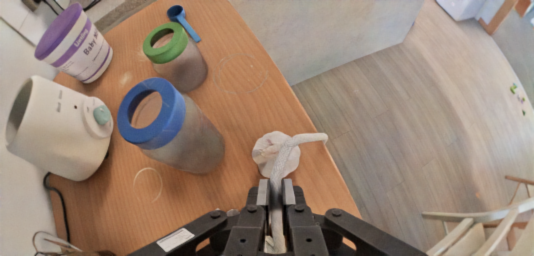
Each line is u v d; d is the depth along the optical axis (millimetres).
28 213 246
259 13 671
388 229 962
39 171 310
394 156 1054
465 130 983
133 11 468
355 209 223
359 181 1059
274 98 273
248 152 260
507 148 846
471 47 1105
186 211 254
